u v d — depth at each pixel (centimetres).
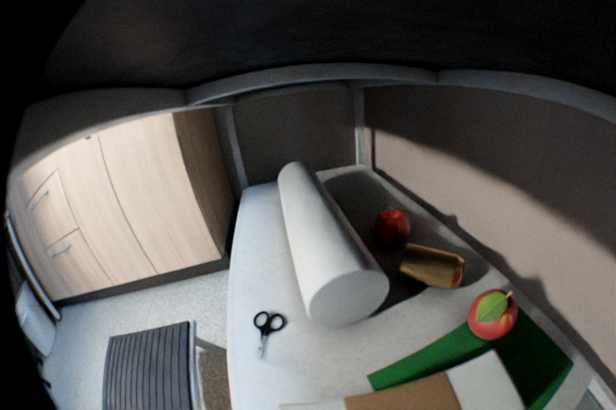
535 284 38.7
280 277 41.2
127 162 36.3
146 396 15.4
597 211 22.5
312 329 31.6
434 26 12.7
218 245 64.6
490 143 43.6
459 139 52.7
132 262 49.1
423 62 32.3
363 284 28.0
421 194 77.2
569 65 10.4
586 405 16.9
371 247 48.4
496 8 6.7
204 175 61.9
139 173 39.9
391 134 85.2
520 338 26.1
